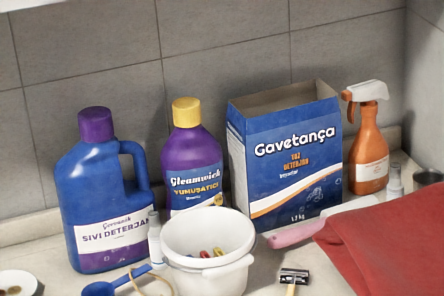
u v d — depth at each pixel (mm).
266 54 1796
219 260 1513
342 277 1629
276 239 1678
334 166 1752
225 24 1739
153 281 1657
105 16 1656
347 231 1571
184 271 1529
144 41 1701
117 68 1708
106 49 1684
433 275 1509
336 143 1730
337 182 1772
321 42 1824
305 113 1677
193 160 1665
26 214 1778
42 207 1787
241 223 1618
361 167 1805
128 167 1808
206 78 1777
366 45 1860
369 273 1482
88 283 1666
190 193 1699
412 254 1550
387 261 1528
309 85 1763
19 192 1757
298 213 1768
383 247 1558
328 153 1733
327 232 1611
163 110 1777
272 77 1823
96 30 1662
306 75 1846
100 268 1680
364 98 1747
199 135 1655
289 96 1761
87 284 1664
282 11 1766
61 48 1656
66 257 1737
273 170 1702
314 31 1808
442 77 1776
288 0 1759
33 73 1660
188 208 1712
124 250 1680
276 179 1713
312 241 1724
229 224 1640
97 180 1597
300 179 1734
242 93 1817
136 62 1715
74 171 1589
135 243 1684
